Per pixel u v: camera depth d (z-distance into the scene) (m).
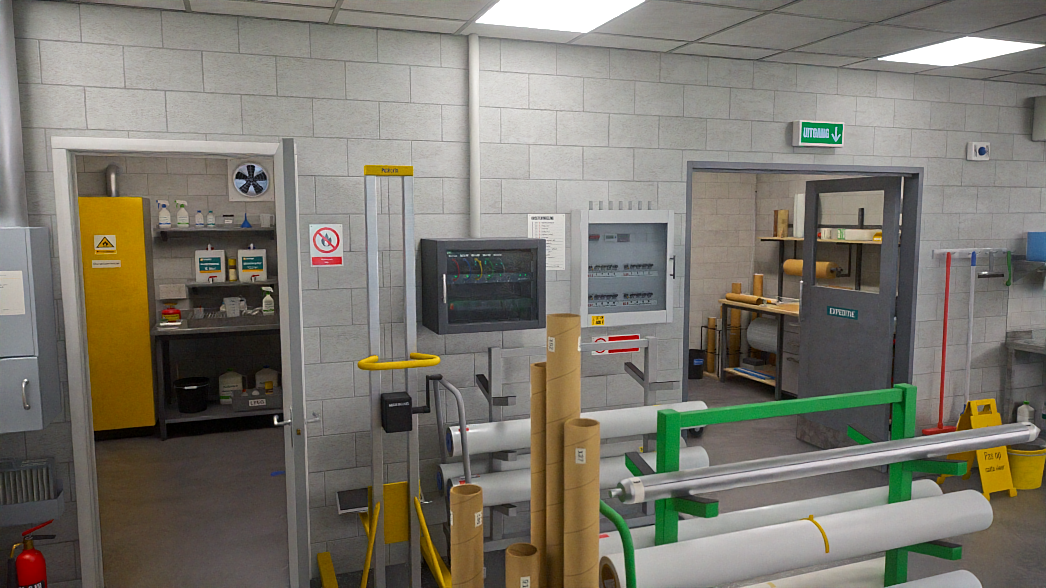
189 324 5.922
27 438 3.165
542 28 3.494
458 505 1.917
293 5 3.114
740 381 7.977
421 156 3.638
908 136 4.719
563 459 1.872
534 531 2.021
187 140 3.257
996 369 5.213
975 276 5.050
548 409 1.884
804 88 4.400
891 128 4.663
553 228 3.919
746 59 4.215
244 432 6.142
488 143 3.751
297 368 2.687
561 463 1.874
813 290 5.646
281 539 4.099
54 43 3.058
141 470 5.227
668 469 2.099
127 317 5.842
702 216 8.209
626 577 1.876
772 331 7.402
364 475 3.696
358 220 3.562
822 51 4.037
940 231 4.896
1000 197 5.059
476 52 3.609
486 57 3.704
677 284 4.226
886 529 2.249
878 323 5.073
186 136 3.265
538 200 3.877
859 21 3.402
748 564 2.069
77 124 3.115
